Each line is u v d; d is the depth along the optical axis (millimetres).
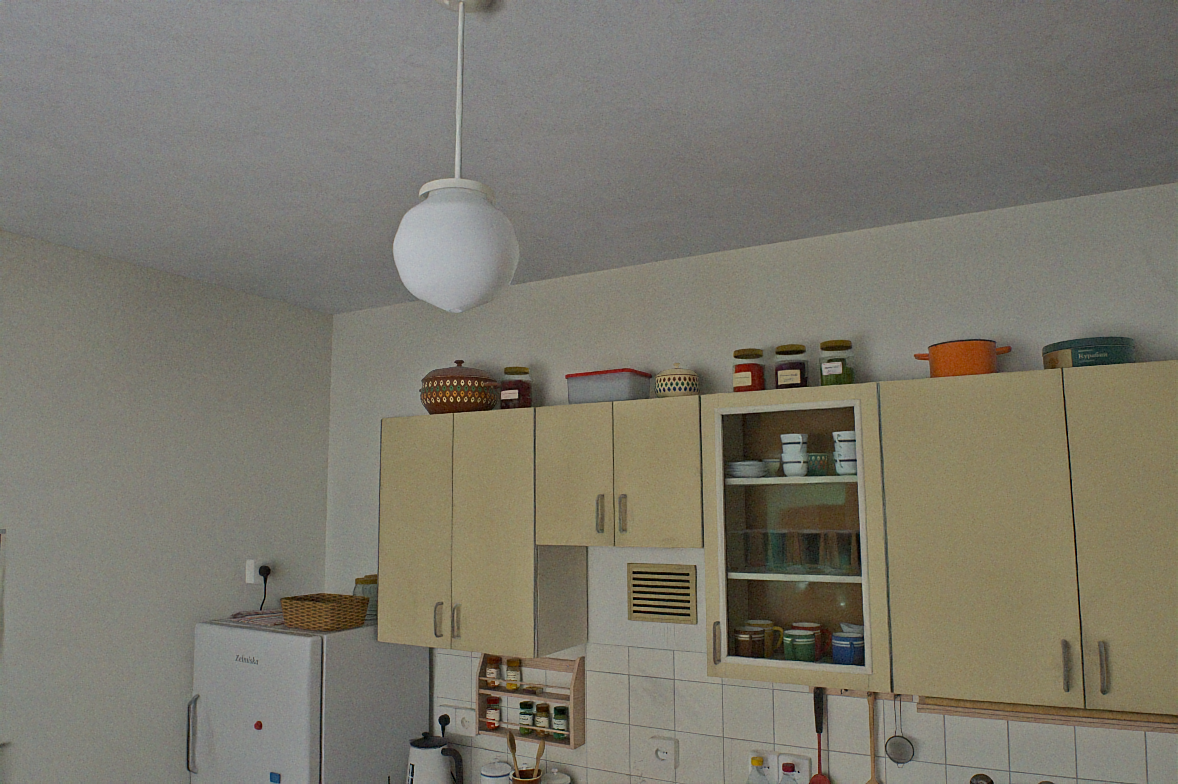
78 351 2333
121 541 2407
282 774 2309
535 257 2507
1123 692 1572
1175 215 1884
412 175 1858
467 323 2907
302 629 2463
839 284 2271
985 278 2084
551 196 2000
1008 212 2073
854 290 2249
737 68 1399
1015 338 2033
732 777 2252
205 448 2692
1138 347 1895
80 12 1193
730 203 2055
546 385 2712
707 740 2300
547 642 2314
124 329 2465
